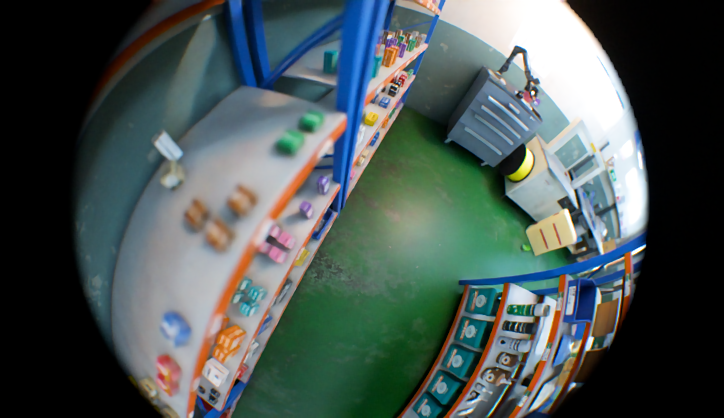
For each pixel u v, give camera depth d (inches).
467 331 30.29
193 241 9.04
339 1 18.61
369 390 28.92
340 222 48.04
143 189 9.24
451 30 34.97
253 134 13.54
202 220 9.35
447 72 51.40
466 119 51.12
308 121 13.44
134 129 5.58
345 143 20.57
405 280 43.89
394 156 60.58
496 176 67.62
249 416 16.01
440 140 69.22
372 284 42.43
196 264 8.47
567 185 35.15
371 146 53.70
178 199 9.90
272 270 22.39
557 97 27.09
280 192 11.82
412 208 53.10
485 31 27.98
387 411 25.10
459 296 43.38
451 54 43.80
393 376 31.55
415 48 33.50
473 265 48.08
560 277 14.01
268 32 14.28
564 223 36.15
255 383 24.37
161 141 8.36
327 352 33.23
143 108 5.62
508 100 35.57
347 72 11.82
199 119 14.07
